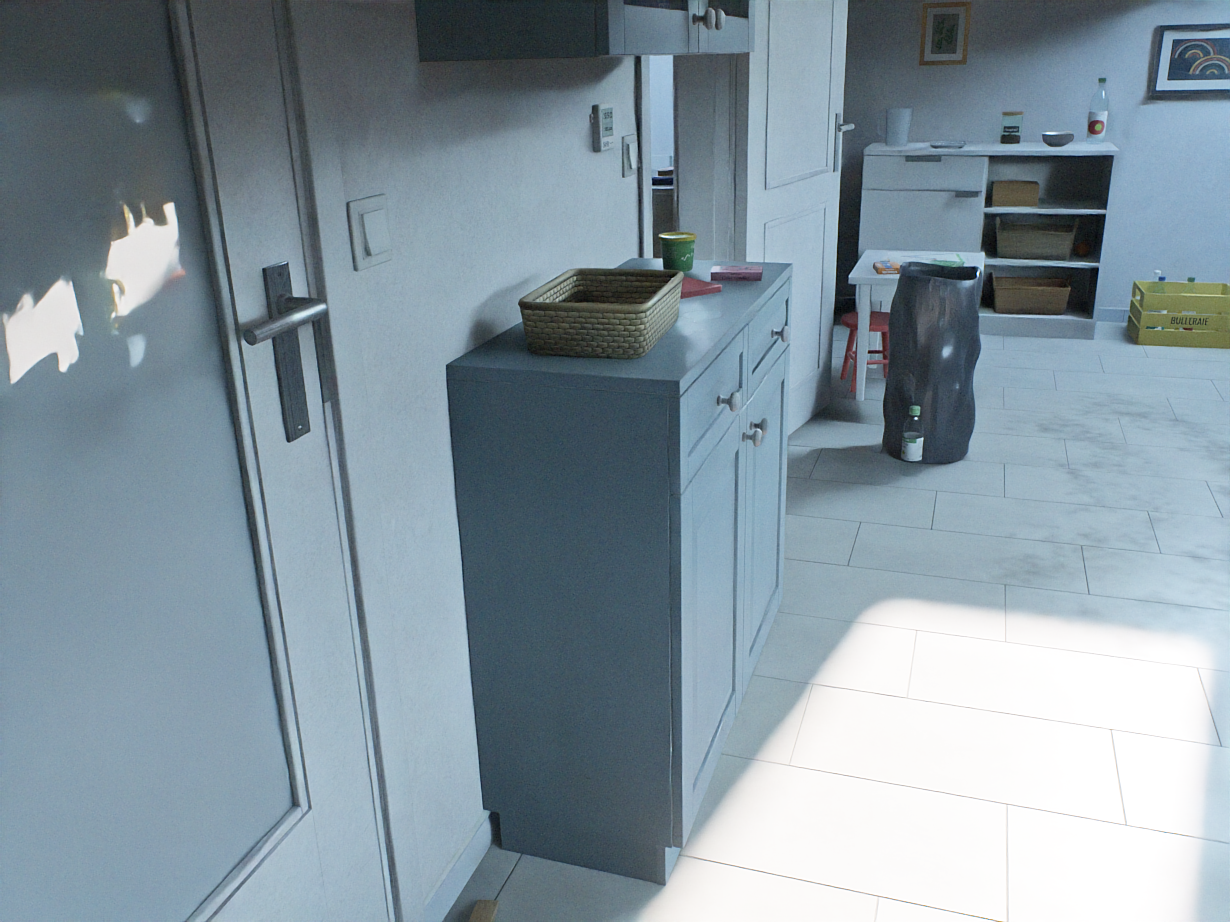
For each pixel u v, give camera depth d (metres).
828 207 3.821
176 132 1.048
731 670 2.037
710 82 3.118
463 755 1.769
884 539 3.029
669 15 1.583
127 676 1.048
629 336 1.560
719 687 1.924
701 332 1.724
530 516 1.625
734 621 2.019
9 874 0.934
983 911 1.717
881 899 1.747
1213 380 4.364
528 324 1.595
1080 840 1.864
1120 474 3.440
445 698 1.686
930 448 3.530
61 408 0.944
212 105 1.068
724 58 3.095
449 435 1.621
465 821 1.799
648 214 2.429
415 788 1.615
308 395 1.266
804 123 3.506
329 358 1.290
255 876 1.249
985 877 1.787
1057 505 3.221
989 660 2.418
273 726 1.286
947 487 3.375
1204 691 2.284
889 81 5.278
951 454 3.552
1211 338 4.803
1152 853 1.830
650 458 1.527
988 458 3.603
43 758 0.959
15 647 0.919
